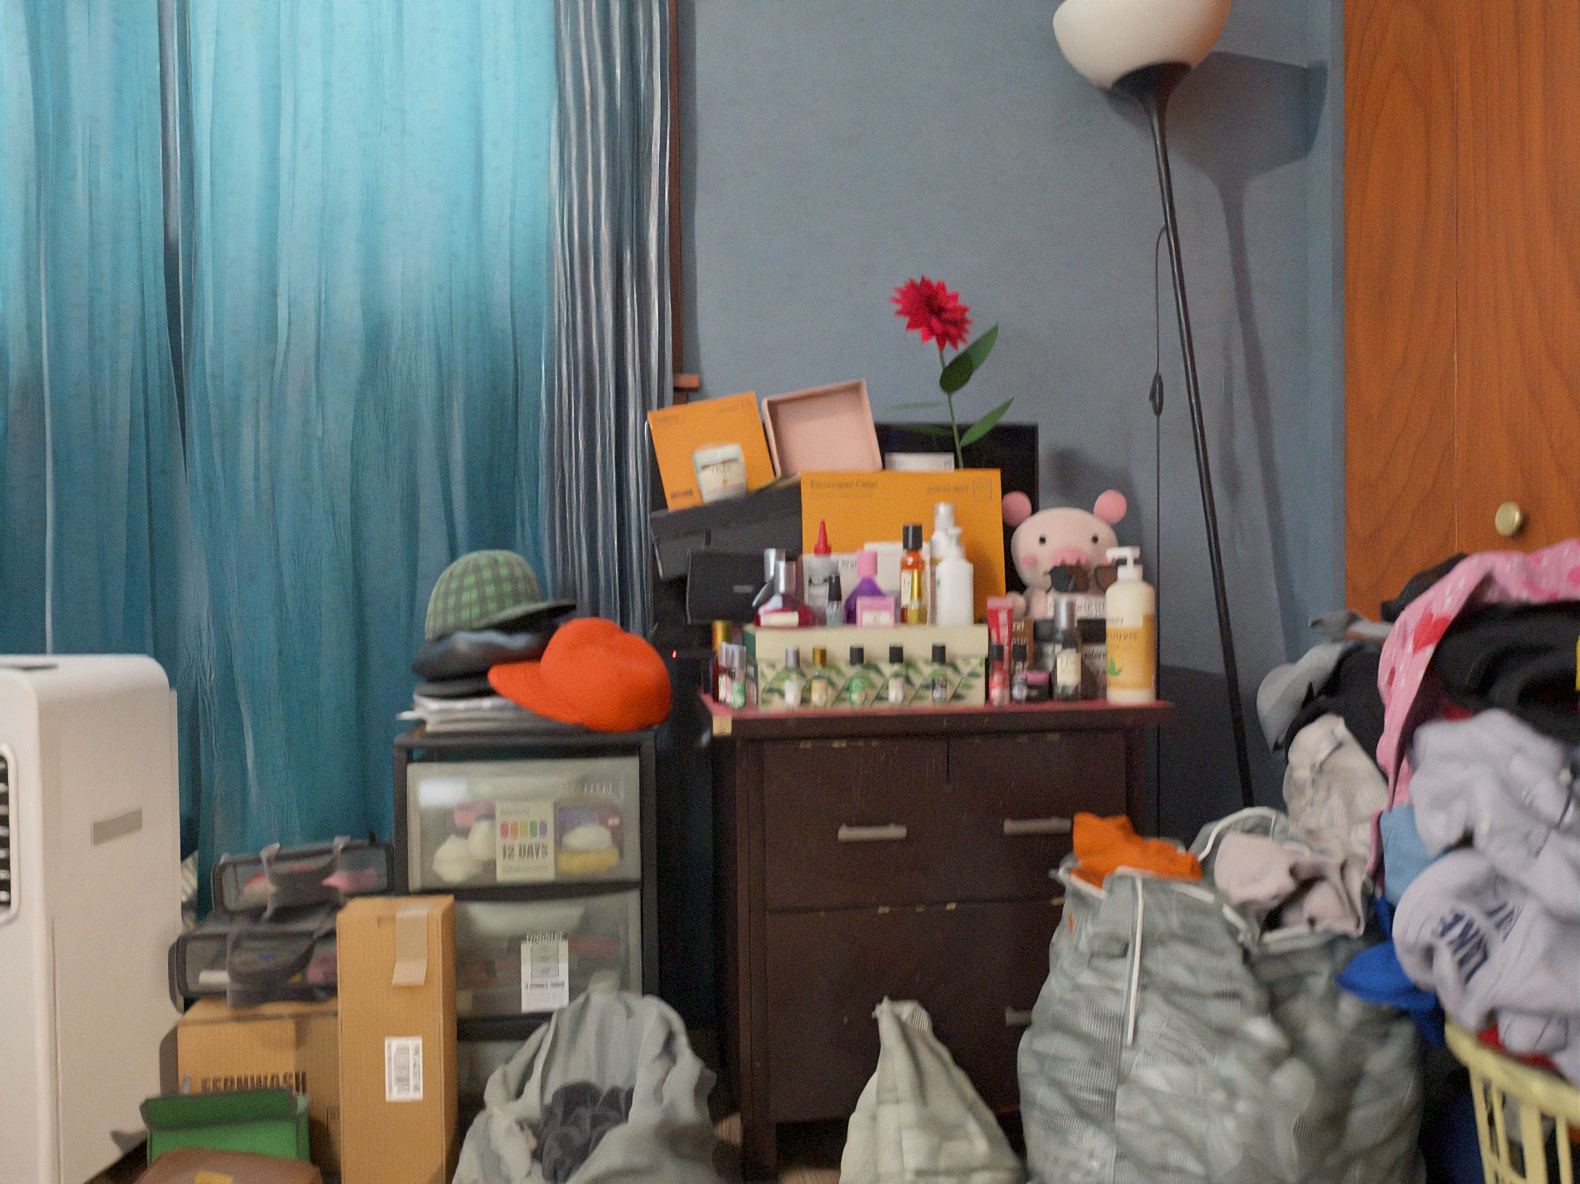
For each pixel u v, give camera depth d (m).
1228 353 2.300
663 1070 1.466
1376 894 1.586
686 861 2.186
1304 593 2.329
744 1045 1.629
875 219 2.208
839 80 2.195
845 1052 1.627
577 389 2.058
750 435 1.940
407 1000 1.540
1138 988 1.337
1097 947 1.347
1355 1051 1.277
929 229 2.222
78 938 1.544
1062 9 2.062
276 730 1.886
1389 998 1.186
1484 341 1.880
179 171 1.981
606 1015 1.553
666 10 2.080
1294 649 2.329
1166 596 2.294
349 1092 1.539
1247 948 1.294
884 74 2.205
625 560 2.076
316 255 1.949
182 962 1.697
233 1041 1.650
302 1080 1.664
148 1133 1.543
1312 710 1.765
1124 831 1.556
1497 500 1.857
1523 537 1.805
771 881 1.610
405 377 1.953
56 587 1.948
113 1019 1.609
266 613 1.896
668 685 1.735
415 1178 1.545
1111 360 2.271
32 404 1.969
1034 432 2.016
